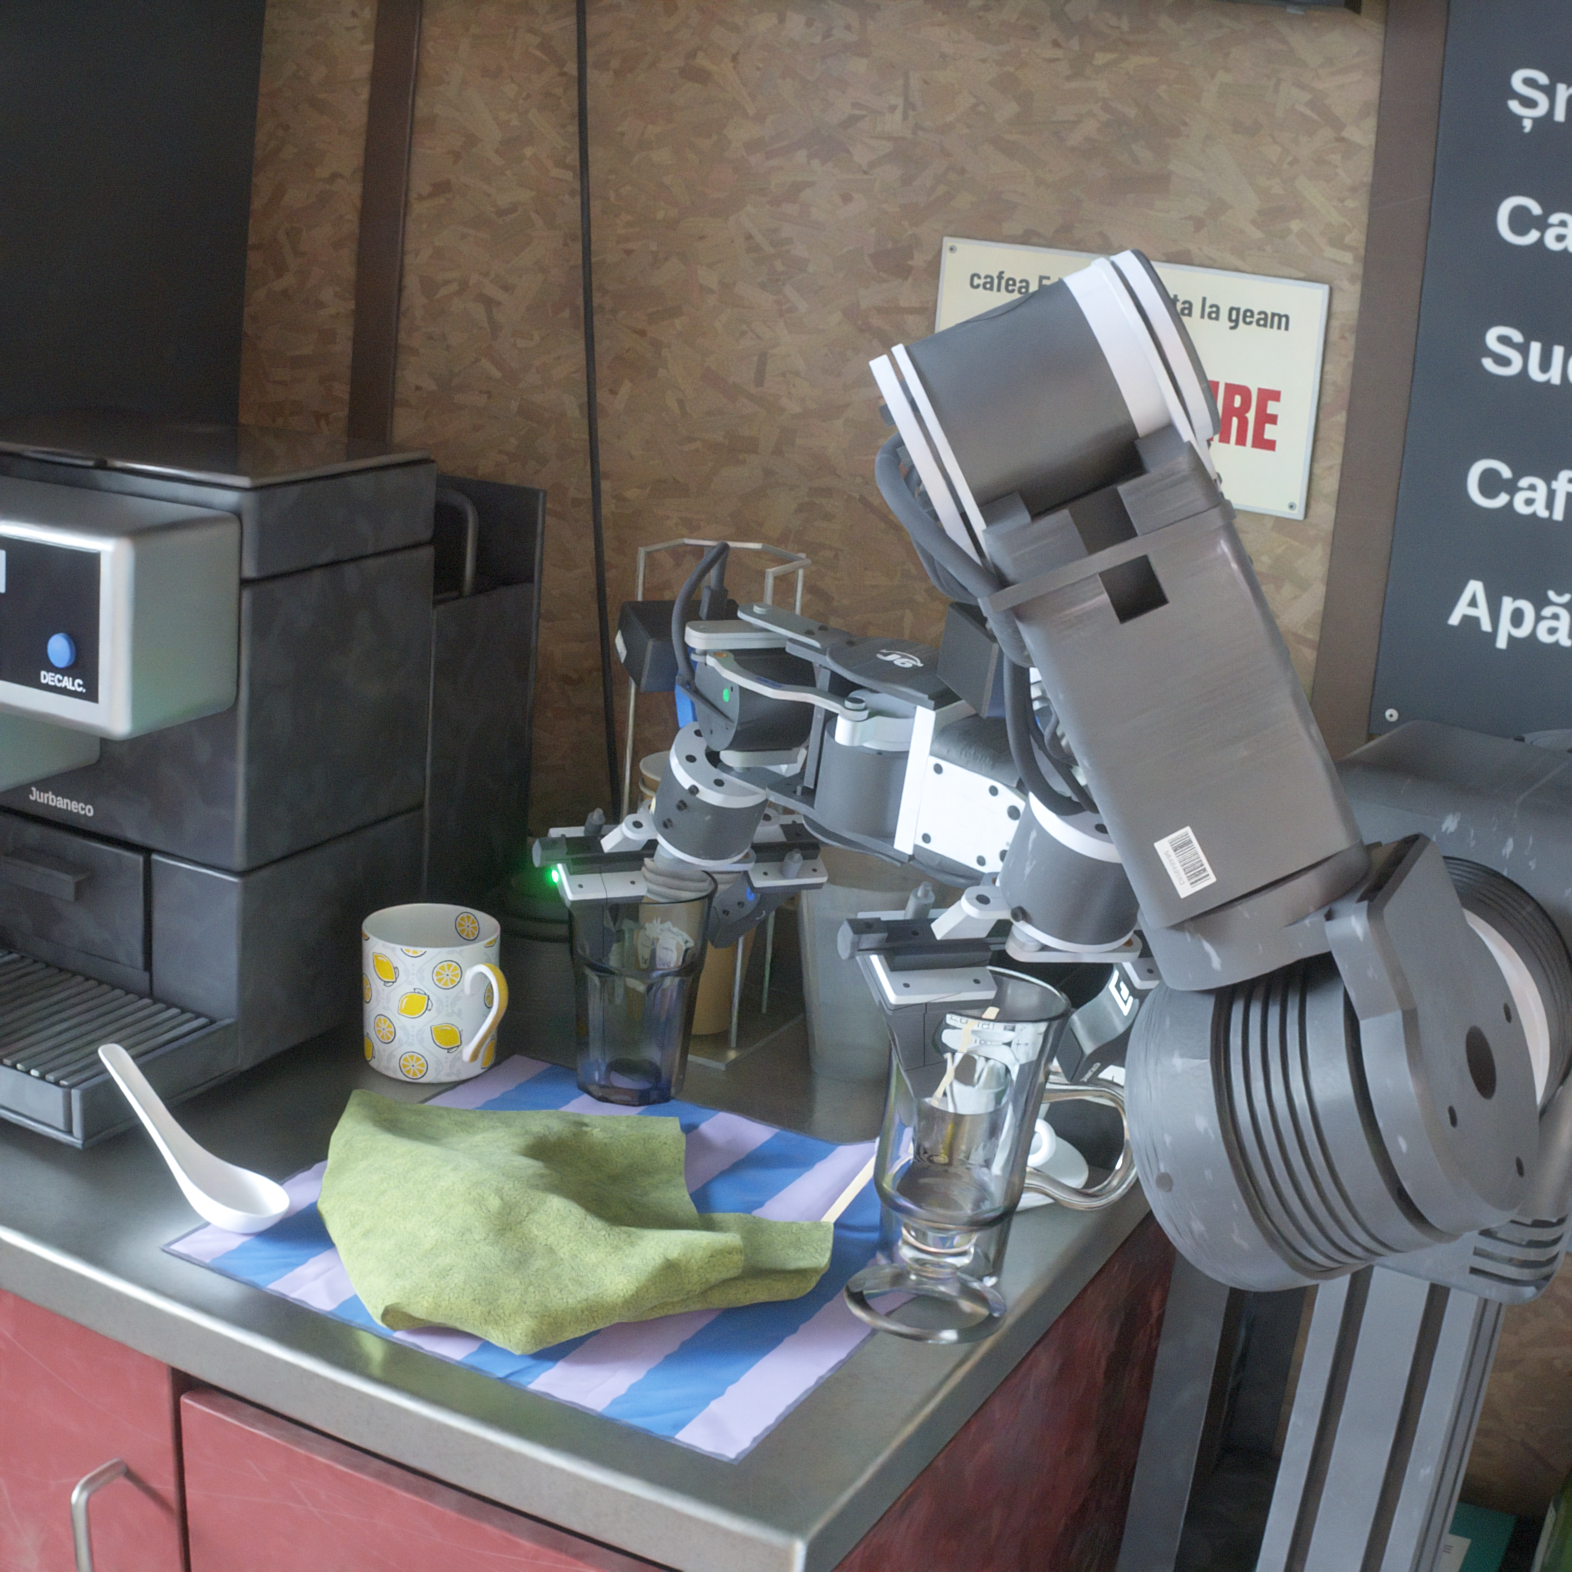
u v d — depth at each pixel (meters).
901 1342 1.073
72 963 1.320
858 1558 0.970
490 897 1.453
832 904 1.616
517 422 1.646
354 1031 1.381
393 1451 0.994
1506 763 0.765
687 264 1.558
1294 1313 1.508
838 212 1.500
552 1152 1.196
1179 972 0.633
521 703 1.475
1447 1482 0.822
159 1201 1.137
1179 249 1.403
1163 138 1.390
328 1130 1.242
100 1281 1.059
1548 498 1.321
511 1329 1.019
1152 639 0.598
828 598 1.566
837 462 1.541
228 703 1.205
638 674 1.198
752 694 1.119
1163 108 1.386
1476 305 1.315
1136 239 1.414
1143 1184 0.644
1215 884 0.612
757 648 1.131
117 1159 1.177
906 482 0.629
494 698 1.445
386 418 1.690
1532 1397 1.457
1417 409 1.346
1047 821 0.836
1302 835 0.609
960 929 0.867
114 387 1.499
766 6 1.489
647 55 1.536
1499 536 1.340
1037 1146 1.273
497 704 1.449
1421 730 0.801
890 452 0.636
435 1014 1.298
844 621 1.564
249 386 1.750
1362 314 1.354
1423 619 1.374
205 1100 1.262
